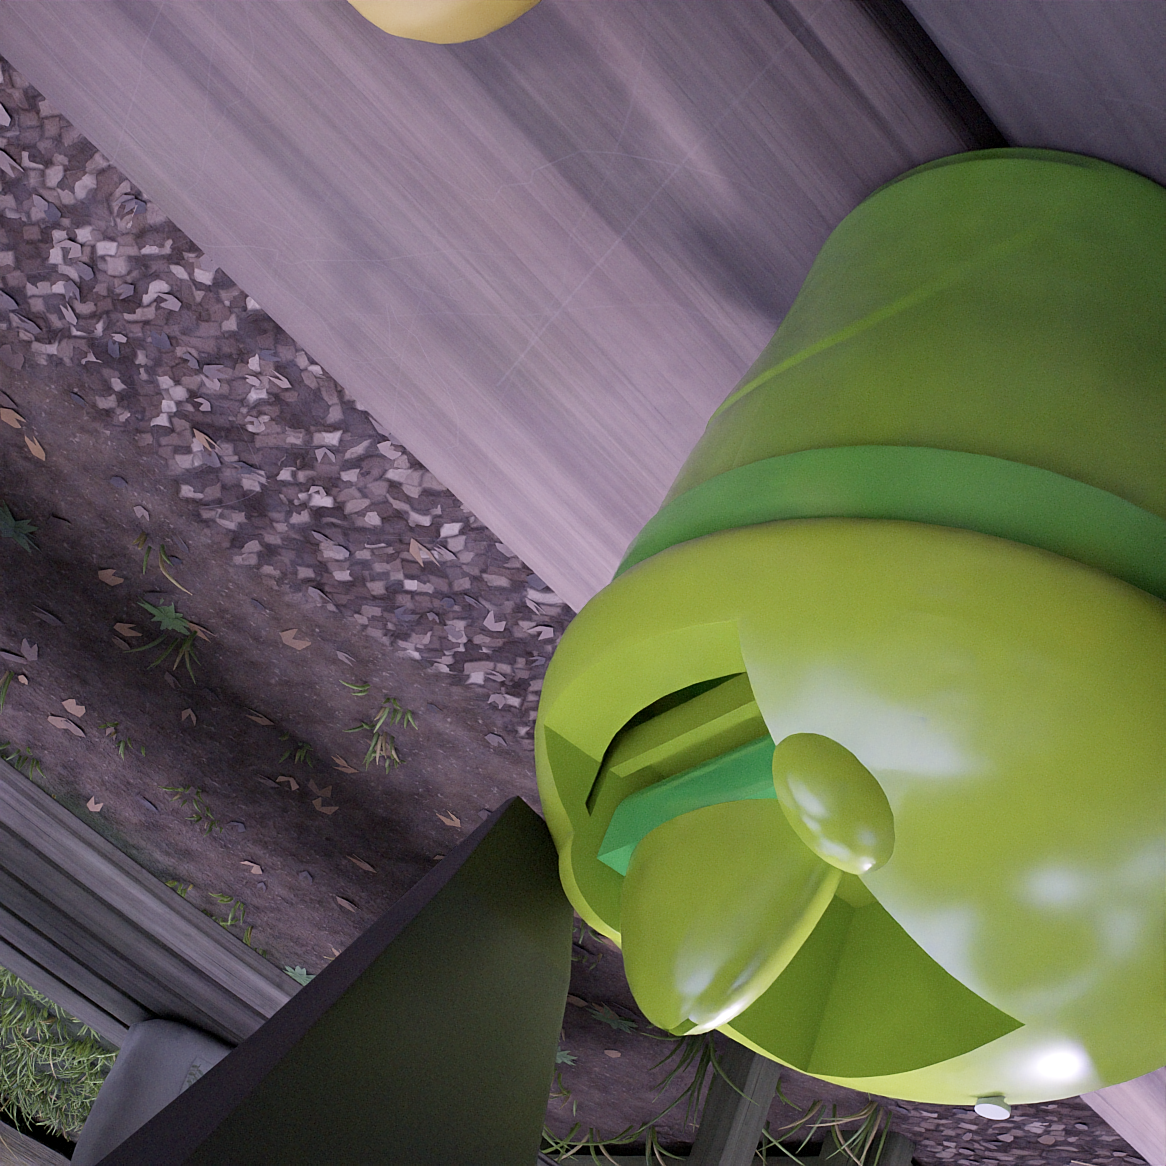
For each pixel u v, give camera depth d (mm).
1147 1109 374
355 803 2060
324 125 227
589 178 219
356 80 219
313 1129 139
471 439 269
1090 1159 2195
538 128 215
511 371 253
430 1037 152
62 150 1336
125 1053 1910
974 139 197
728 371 238
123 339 1503
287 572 1710
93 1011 2025
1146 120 183
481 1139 153
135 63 229
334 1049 143
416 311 250
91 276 1447
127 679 2020
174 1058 1864
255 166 237
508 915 165
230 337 1452
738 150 208
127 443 1631
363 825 2100
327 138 229
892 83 192
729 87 201
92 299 1475
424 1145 148
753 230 217
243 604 1789
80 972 1916
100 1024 2059
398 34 159
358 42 214
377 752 1907
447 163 225
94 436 1642
